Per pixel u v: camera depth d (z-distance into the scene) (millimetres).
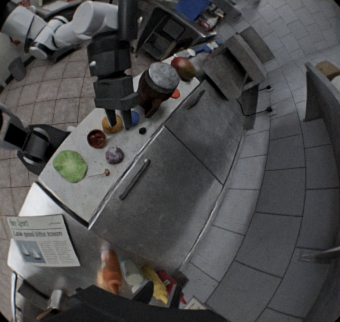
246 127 798
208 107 606
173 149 478
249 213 435
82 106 1085
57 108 935
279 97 678
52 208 282
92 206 356
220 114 649
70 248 277
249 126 776
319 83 172
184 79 610
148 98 386
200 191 521
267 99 797
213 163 575
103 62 160
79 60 1036
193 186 506
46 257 217
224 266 349
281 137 511
